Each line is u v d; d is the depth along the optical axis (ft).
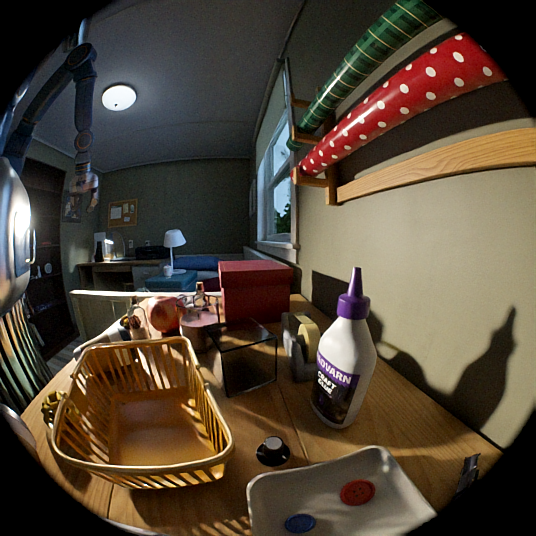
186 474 0.264
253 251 4.894
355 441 0.397
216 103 4.092
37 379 0.390
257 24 1.403
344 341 0.481
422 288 0.672
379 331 0.954
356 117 0.582
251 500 0.192
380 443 0.354
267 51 2.209
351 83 0.611
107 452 0.223
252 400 0.659
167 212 7.897
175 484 0.191
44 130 1.707
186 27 1.187
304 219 2.125
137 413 0.459
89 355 0.557
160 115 4.104
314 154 1.029
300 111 1.910
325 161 1.000
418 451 0.245
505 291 0.252
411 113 0.382
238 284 1.337
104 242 6.124
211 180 8.093
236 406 0.619
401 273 0.811
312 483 0.256
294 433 0.480
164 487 0.179
